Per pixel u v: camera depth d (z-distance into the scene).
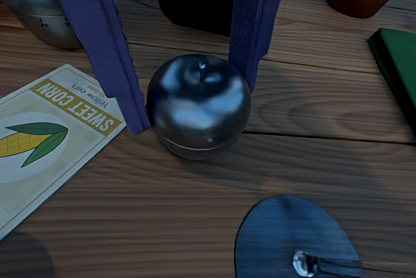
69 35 0.154
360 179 0.146
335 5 0.309
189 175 0.129
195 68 0.098
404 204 0.140
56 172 0.116
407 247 0.124
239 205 0.123
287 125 0.165
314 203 0.131
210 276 0.101
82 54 0.175
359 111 0.188
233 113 0.091
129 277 0.096
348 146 0.162
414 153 0.168
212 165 0.135
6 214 0.101
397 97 0.205
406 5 0.369
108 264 0.098
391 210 0.136
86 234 0.103
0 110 0.132
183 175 0.128
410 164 0.161
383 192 0.143
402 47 0.230
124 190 0.118
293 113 0.173
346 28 0.285
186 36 0.213
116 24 0.065
